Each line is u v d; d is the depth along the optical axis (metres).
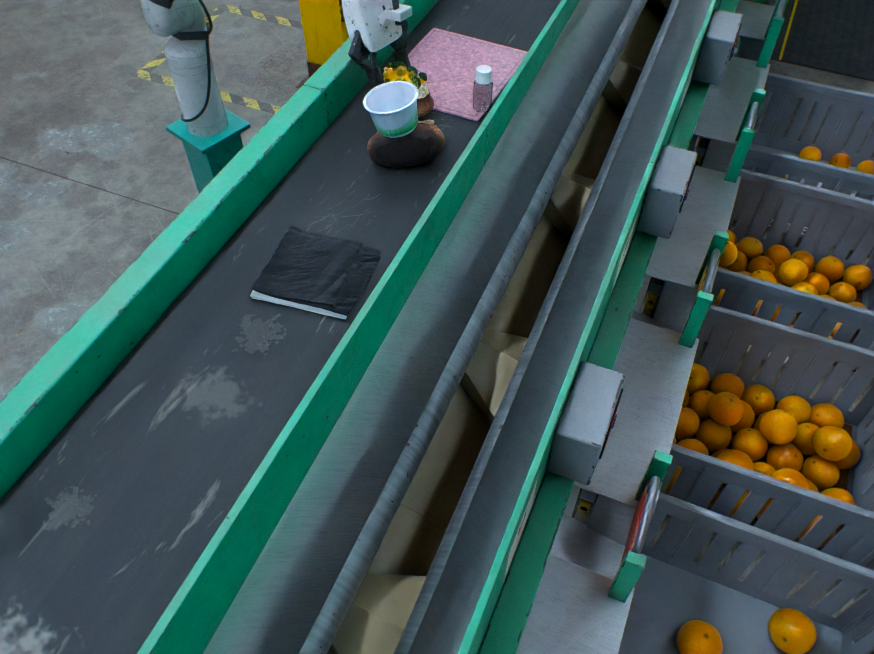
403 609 1.057
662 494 1.347
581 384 0.950
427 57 1.574
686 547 1.439
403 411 1.107
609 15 1.741
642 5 1.857
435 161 1.354
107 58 3.142
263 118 2.870
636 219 1.215
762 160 2.005
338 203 1.279
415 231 1.116
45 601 0.840
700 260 1.496
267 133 1.287
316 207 1.272
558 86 1.551
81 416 0.999
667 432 1.241
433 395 1.151
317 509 0.985
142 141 2.779
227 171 1.222
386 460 1.068
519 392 1.140
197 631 0.821
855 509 1.328
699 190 1.633
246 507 0.841
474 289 1.257
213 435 0.980
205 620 0.831
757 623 1.440
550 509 0.959
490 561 0.926
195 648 0.830
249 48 3.192
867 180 1.926
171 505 0.916
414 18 1.653
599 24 1.706
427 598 0.966
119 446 0.969
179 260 1.119
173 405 1.010
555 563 1.099
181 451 0.965
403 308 1.156
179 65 1.559
